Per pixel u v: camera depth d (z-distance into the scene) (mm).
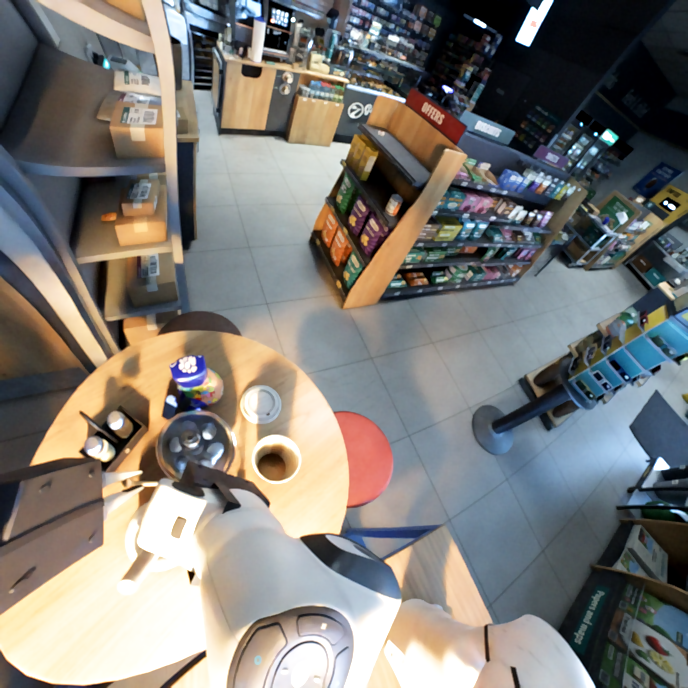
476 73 4809
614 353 1290
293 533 553
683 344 1059
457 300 2931
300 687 127
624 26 3283
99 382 576
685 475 2217
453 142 1535
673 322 1055
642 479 2304
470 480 1899
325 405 740
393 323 2475
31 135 698
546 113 4159
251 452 621
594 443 2483
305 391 744
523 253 3017
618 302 4728
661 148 5684
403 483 1758
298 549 198
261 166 3207
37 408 1277
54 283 880
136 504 480
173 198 886
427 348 2443
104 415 545
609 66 3384
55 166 664
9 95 750
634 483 2363
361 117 3942
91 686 849
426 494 1758
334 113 3607
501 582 1538
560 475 2146
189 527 224
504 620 1417
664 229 5525
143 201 946
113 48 2093
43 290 880
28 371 1151
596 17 3462
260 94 3148
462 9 4907
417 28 4699
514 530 1768
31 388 1248
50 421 1268
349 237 2138
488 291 3217
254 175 3060
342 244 2284
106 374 592
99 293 1243
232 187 2828
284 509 576
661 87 5090
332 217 2369
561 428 2444
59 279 876
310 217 2921
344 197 2158
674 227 5713
